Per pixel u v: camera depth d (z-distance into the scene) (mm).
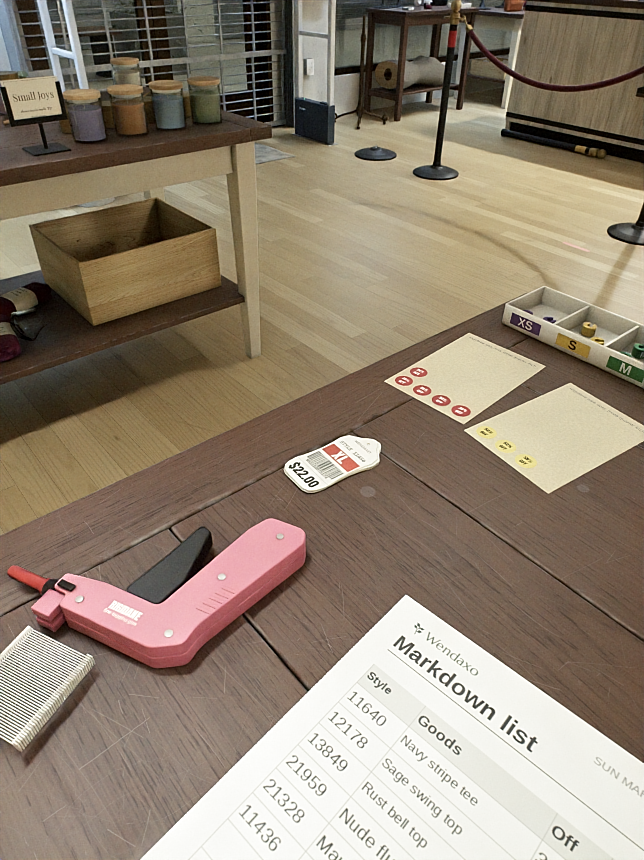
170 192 3644
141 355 2188
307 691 369
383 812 316
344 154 4373
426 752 340
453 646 392
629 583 434
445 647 392
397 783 327
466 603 419
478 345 693
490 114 5518
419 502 495
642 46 3981
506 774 332
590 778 330
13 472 1694
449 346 690
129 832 308
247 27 4624
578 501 498
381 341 2289
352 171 4040
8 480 1669
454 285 2681
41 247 1961
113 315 1886
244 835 307
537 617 411
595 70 4254
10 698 362
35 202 1479
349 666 380
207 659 383
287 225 3236
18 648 374
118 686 369
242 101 4886
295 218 3321
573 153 4479
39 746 340
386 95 5223
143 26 4162
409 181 3882
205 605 386
